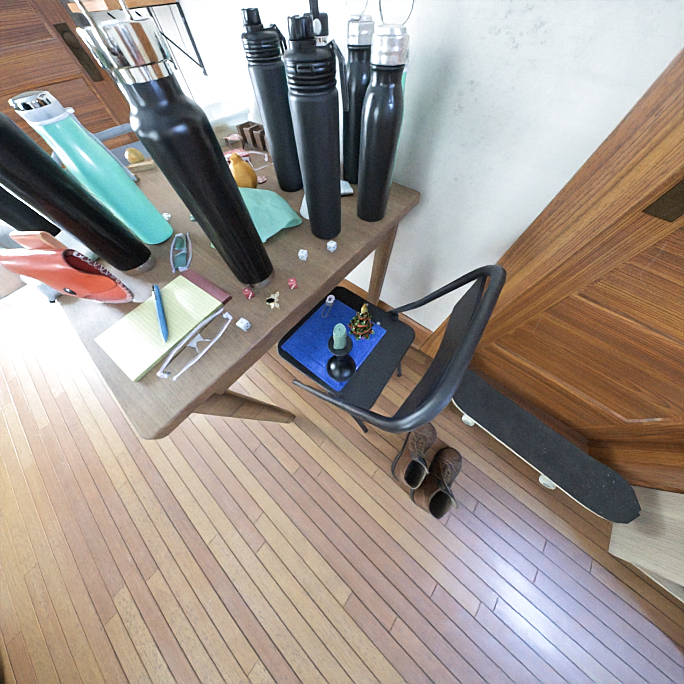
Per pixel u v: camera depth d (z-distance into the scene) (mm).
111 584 694
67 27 804
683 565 547
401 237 686
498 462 851
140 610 664
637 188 304
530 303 630
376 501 801
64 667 601
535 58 290
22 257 250
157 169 593
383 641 626
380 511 784
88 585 693
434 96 392
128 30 127
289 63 218
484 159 413
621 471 755
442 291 474
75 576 703
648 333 486
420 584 686
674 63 219
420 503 704
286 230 441
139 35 131
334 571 707
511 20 279
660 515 649
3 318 1254
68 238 421
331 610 662
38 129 256
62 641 628
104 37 123
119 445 906
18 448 903
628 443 737
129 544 746
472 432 907
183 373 292
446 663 600
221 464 867
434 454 871
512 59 304
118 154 689
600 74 265
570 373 723
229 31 544
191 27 603
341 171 561
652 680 560
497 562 706
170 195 521
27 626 642
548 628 626
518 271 509
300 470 853
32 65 813
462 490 809
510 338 789
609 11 229
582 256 470
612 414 712
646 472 678
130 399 275
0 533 759
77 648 621
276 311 340
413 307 580
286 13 438
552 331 660
